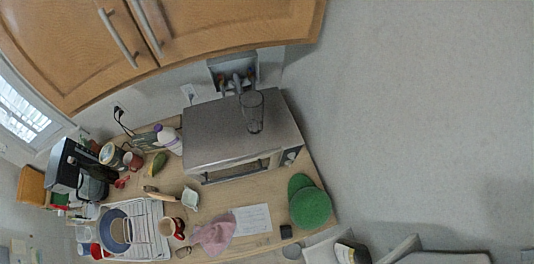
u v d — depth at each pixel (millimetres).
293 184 615
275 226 548
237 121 516
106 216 358
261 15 240
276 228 544
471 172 93
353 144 399
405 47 168
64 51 114
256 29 258
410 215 218
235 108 545
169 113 813
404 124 221
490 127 60
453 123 122
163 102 726
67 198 848
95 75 196
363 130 345
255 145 469
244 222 557
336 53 354
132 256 435
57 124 445
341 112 419
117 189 599
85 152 487
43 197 508
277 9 234
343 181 490
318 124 582
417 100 181
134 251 450
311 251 440
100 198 526
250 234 532
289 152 505
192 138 484
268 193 617
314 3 226
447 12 70
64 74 144
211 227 525
